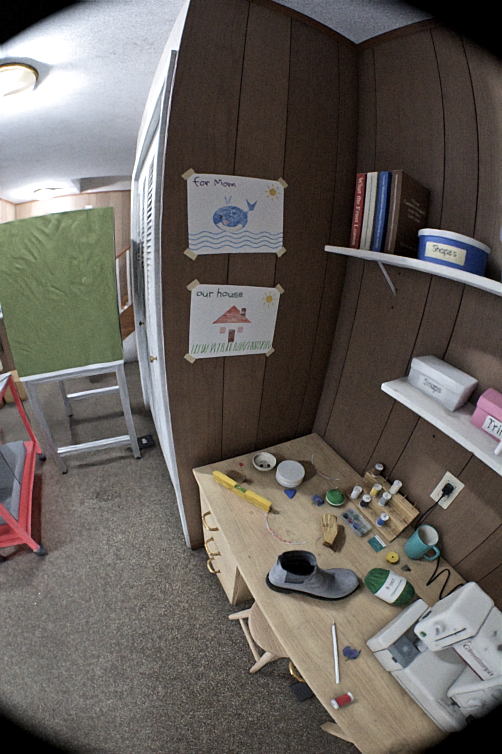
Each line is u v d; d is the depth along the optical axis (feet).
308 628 1.459
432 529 1.935
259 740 1.193
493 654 0.434
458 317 1.691
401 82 1.140
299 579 1.560
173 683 1.983
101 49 1.133
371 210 1.731
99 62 1.393
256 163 1.794
